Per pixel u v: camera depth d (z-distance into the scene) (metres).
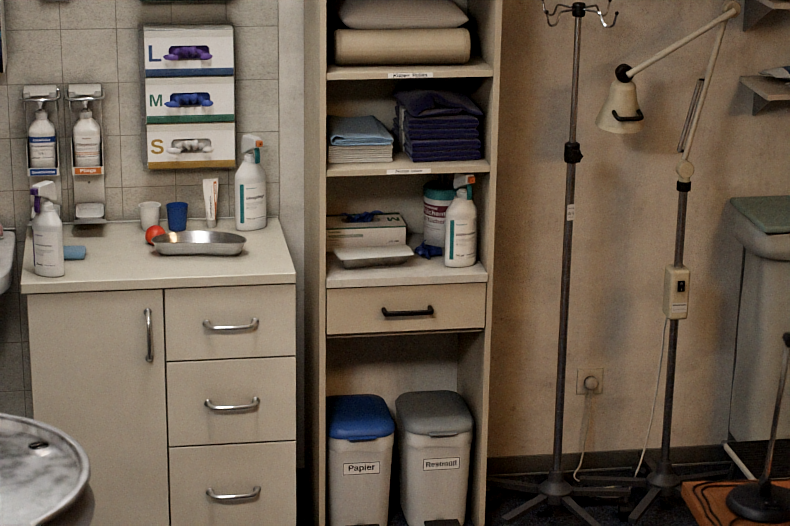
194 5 4.896
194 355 4.713
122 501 4.814
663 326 5.457
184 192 5.062
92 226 5.015
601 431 5.538
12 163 4.954
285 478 4.872
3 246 4.867
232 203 5.096
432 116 4.805
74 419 4.715
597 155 5.242
